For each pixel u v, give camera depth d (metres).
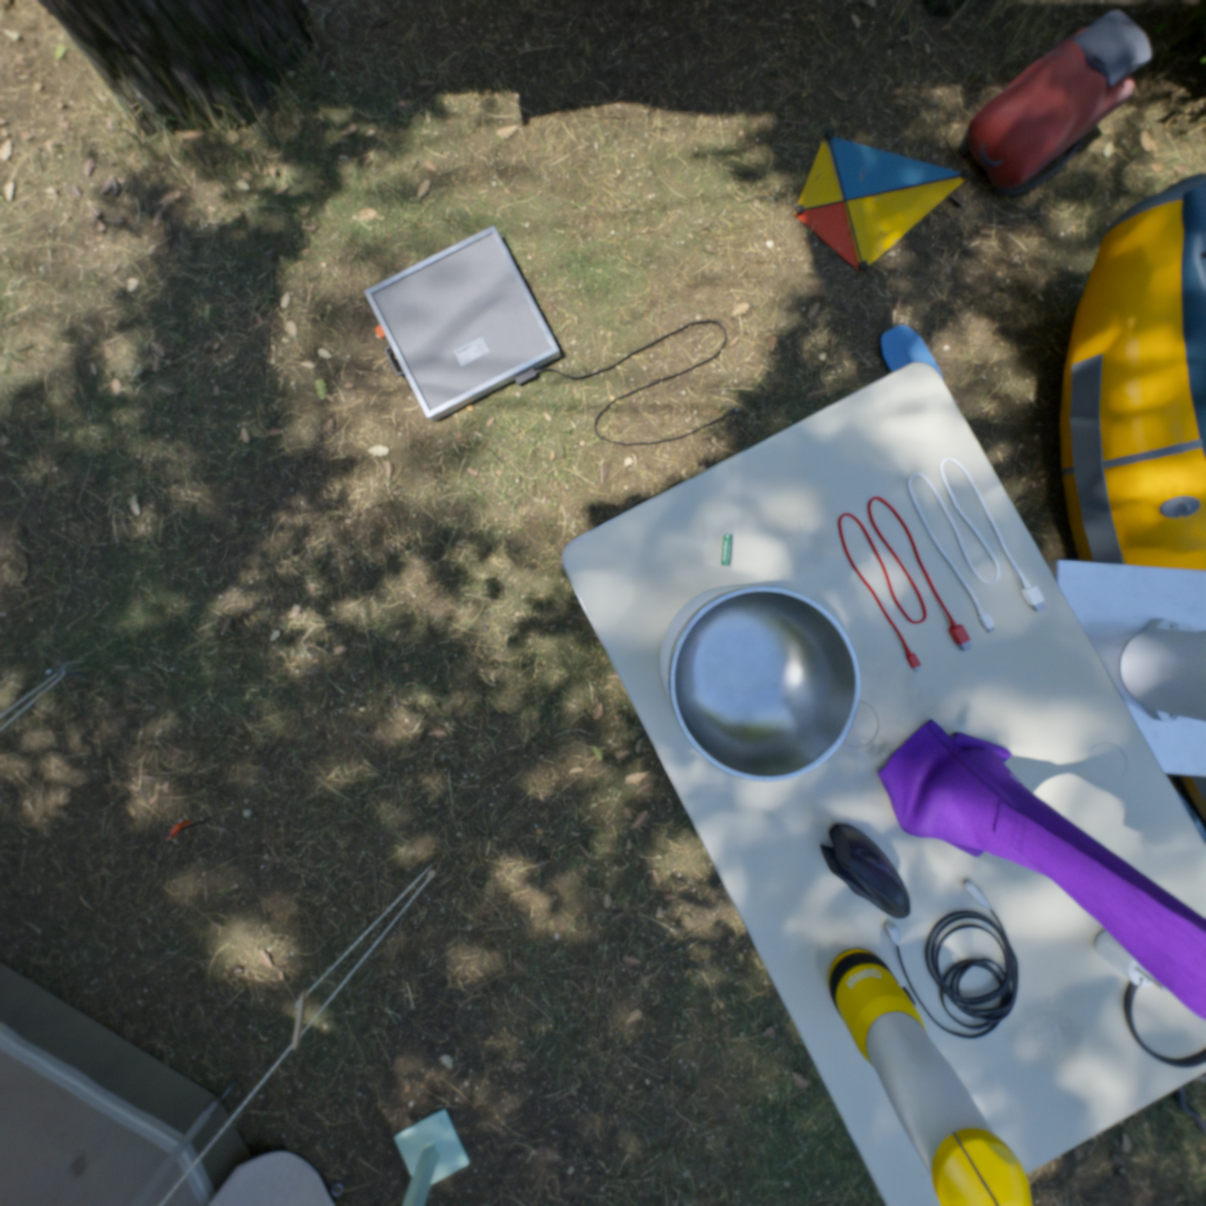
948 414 0.412
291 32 1.139
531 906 1.066
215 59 1.060
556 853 1.073
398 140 1.171
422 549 1.113
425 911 1.067
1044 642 0.400
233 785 1.084
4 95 1.181
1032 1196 1.029
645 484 1.120
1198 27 1.180
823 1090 1.043
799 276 1.148
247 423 1.130
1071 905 0.388
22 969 1.063
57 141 1.145
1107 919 0.248
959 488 0.408
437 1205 1.028
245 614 1.106
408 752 1.087
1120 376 0.884
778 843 0.392
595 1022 1.053
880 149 1.166
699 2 1.188
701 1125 1.040
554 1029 1.052
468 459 1.125
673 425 1.128
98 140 1.174
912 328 1.139
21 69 1.185
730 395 1.132
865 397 0.413
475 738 1.086
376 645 1.100
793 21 1.185
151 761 1.088
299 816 1.075
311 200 1.150
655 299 1.146
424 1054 1.049
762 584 0.404
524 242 1.155
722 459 1.123
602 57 1.180
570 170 1.165
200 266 1.154
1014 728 0.397
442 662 1.098
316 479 1.123
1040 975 0.385
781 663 0.387
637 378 1.135
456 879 1.071
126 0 0.932
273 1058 1.051
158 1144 0.940
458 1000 1.056
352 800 1.079
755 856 0.391
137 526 1.118
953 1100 0.276
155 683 1.092
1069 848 0.269
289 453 1.126
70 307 1.148
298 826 1.075
